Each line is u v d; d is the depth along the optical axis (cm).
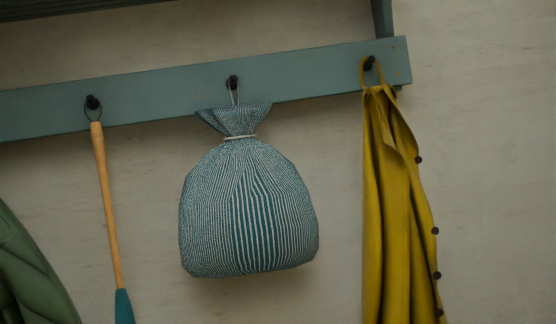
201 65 187.7
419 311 182.1
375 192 182.3
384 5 193.0
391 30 194.5
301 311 199.1
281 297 198.7
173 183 196.4
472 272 204.0
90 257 193.9
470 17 205.3
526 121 206.4
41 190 192.9
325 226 200.2
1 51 192.6
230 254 181.5
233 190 181.7
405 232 181.6
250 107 183.2
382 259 187.5
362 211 187.1
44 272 169.8
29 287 168.5
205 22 198.0
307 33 200.7
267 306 198.2
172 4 197.2
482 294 204.2
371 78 192.0
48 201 193.1
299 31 200.5
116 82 185.5
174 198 196.3
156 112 186.3
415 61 203.5
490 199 204.9
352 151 201.3
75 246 193.5
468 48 205.1
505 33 206.2
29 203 192.6
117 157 195.0
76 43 194.5
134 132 195.6
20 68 193.0
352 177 201.2
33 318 168.7
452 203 203.8
